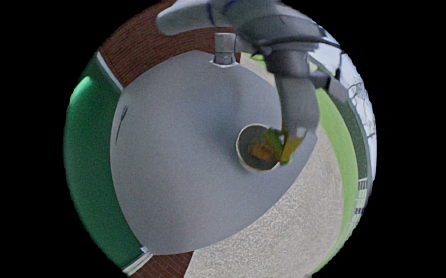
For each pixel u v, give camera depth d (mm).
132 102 456
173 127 363
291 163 313
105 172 228
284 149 121
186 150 332
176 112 389
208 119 373
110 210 137
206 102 404
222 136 349
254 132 311
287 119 61
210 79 472
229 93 425
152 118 385
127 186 272
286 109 58
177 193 282
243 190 288
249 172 307
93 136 167
